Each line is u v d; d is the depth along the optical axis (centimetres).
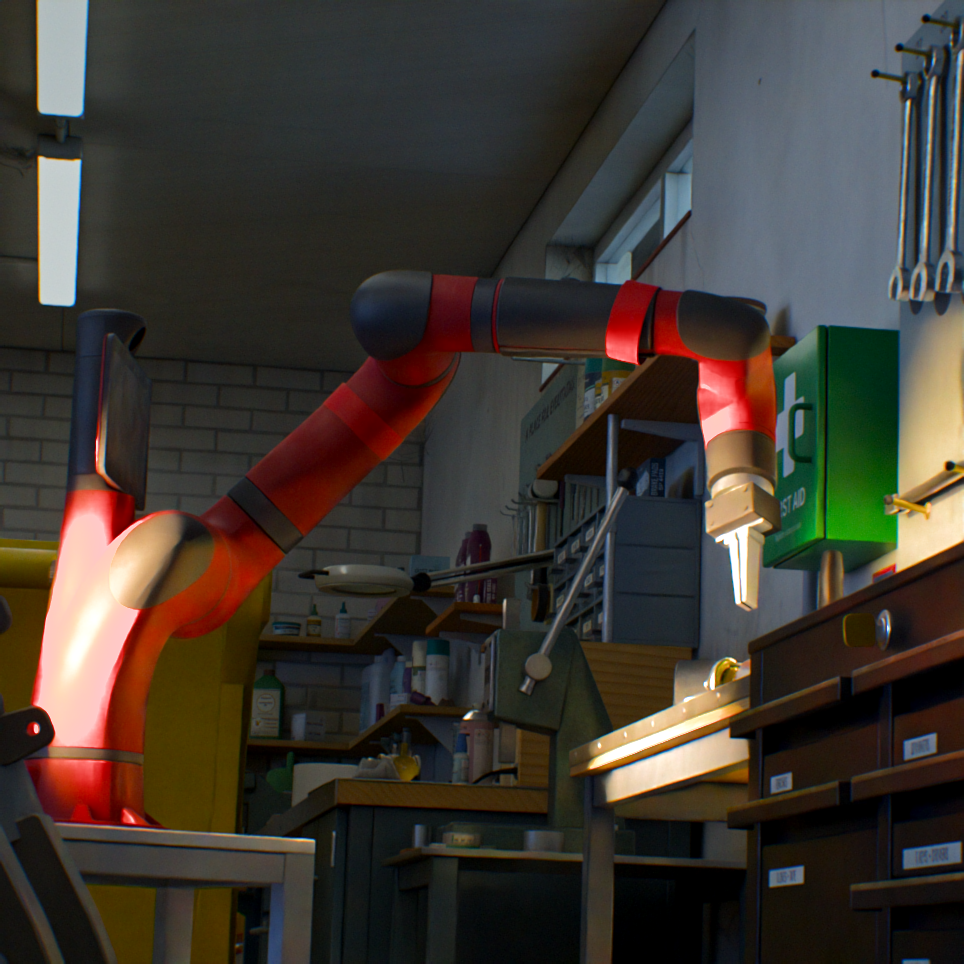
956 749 187.2
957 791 190.6
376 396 329.9
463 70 593.6
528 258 700.5
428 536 861.9
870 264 392.6
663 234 593.7
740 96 479.4
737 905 444.5
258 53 587.7
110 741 301.7
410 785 462.5
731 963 445.9
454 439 816.7
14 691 467.0
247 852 295.7
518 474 693.9
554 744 437.3
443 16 561.2
